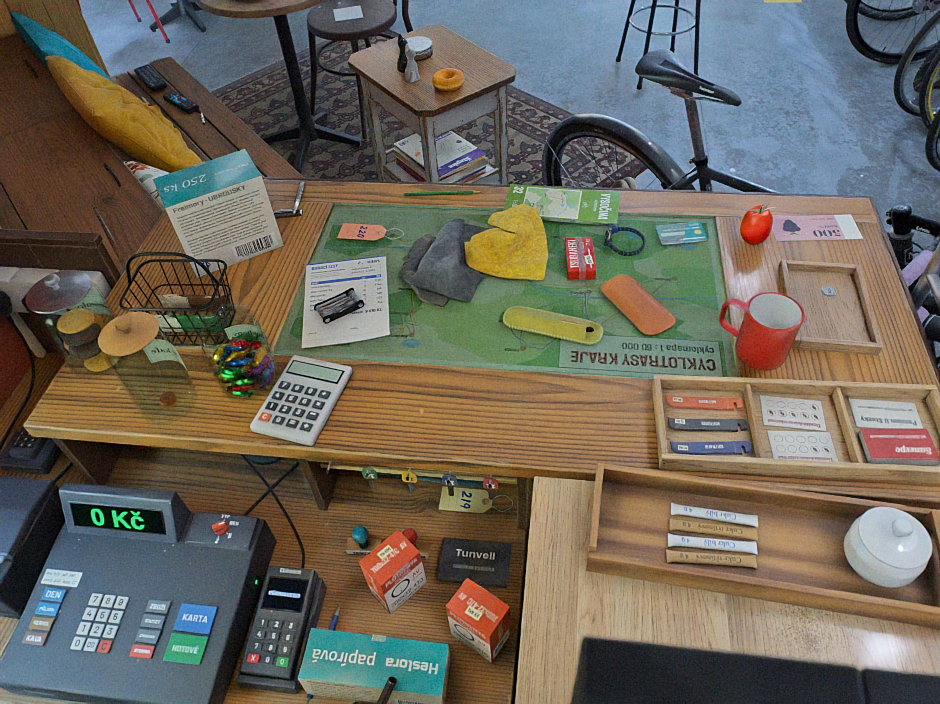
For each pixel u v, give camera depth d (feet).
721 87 5.479
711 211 4.544
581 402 3.609
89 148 7.022
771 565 2.982
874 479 3.223
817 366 3.676
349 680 3.255
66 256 4.313
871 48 11.367
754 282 4.103
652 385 3.611
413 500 4.128
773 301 3.635
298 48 13.148
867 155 10.011
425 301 4.134
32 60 8.365
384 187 4.910
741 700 0.626
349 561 3.902
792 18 12.834
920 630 2.802
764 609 2.890
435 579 3.807
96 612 3.559
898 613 2.771
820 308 3.914
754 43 12.307
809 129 10.510
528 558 3.091
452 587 3.773
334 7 10.612
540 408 3.599
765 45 12.240
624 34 11.754
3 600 3.597
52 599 3.600
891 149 10.072
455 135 8.806
